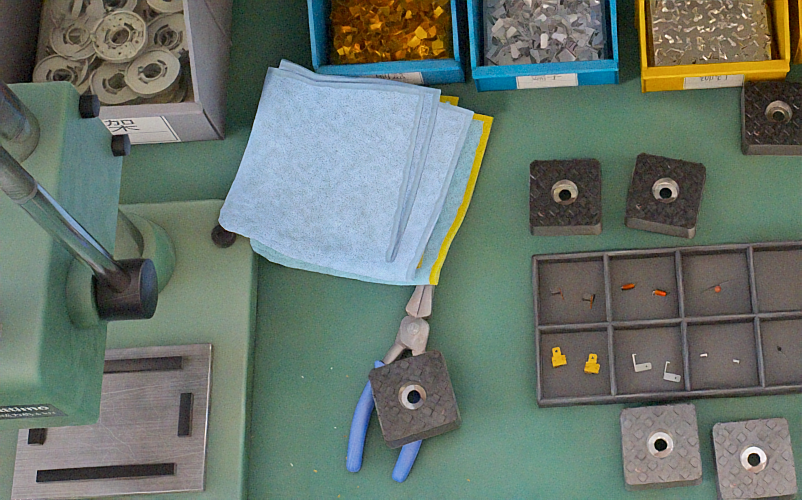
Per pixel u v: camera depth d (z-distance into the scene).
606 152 1.050
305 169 1.030
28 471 0.937
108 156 0.874
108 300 0.794
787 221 1.025
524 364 0.987
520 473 0.957
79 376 0.806
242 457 0.947
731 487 0.932
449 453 0.963
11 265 0.771
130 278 0.795
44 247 0.775
